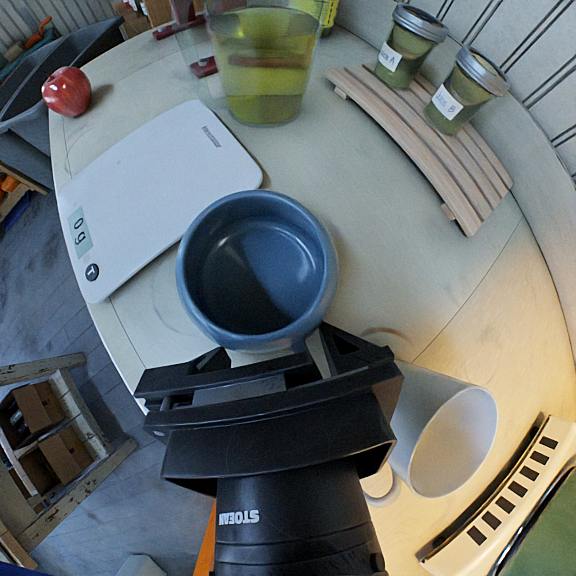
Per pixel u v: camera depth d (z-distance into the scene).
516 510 0.108
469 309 0.200
